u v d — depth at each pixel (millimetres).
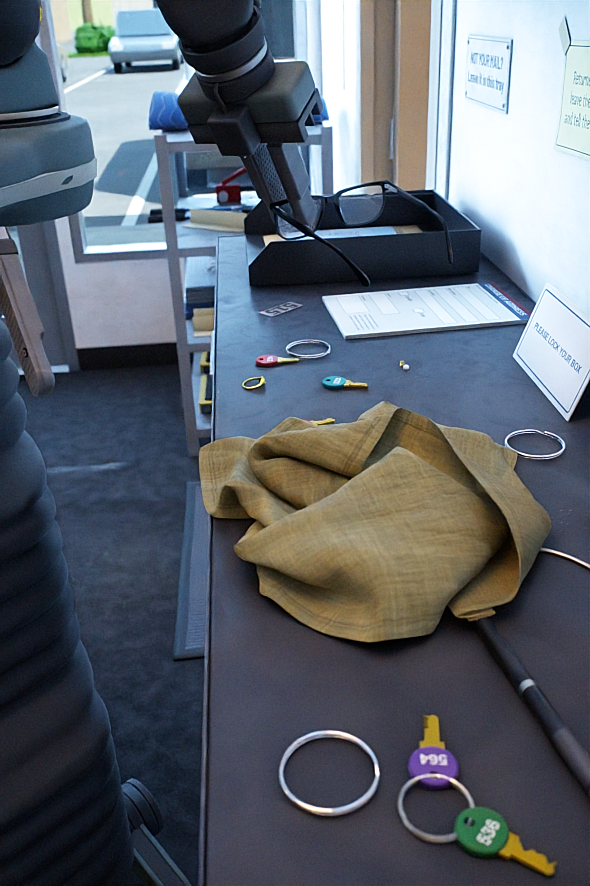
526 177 993
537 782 385
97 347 3451
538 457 648
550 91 901
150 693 1821
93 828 971
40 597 913
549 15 889
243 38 639
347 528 511
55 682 969
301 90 677
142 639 1979
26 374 549
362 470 595
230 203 2978
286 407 755
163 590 2144
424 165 2207
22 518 879
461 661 457
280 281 1076
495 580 515
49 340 3464
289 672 454
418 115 2148
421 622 470
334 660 461
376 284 1075
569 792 379
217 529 582
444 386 783
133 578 2194
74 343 3439
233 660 464
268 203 791
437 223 1287
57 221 3214
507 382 786
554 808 372
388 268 1080
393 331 907
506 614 490
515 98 1012
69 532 2402
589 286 835
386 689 440
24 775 901
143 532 2387
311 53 3019
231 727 421
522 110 991
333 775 392
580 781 380
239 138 689
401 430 632
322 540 502
